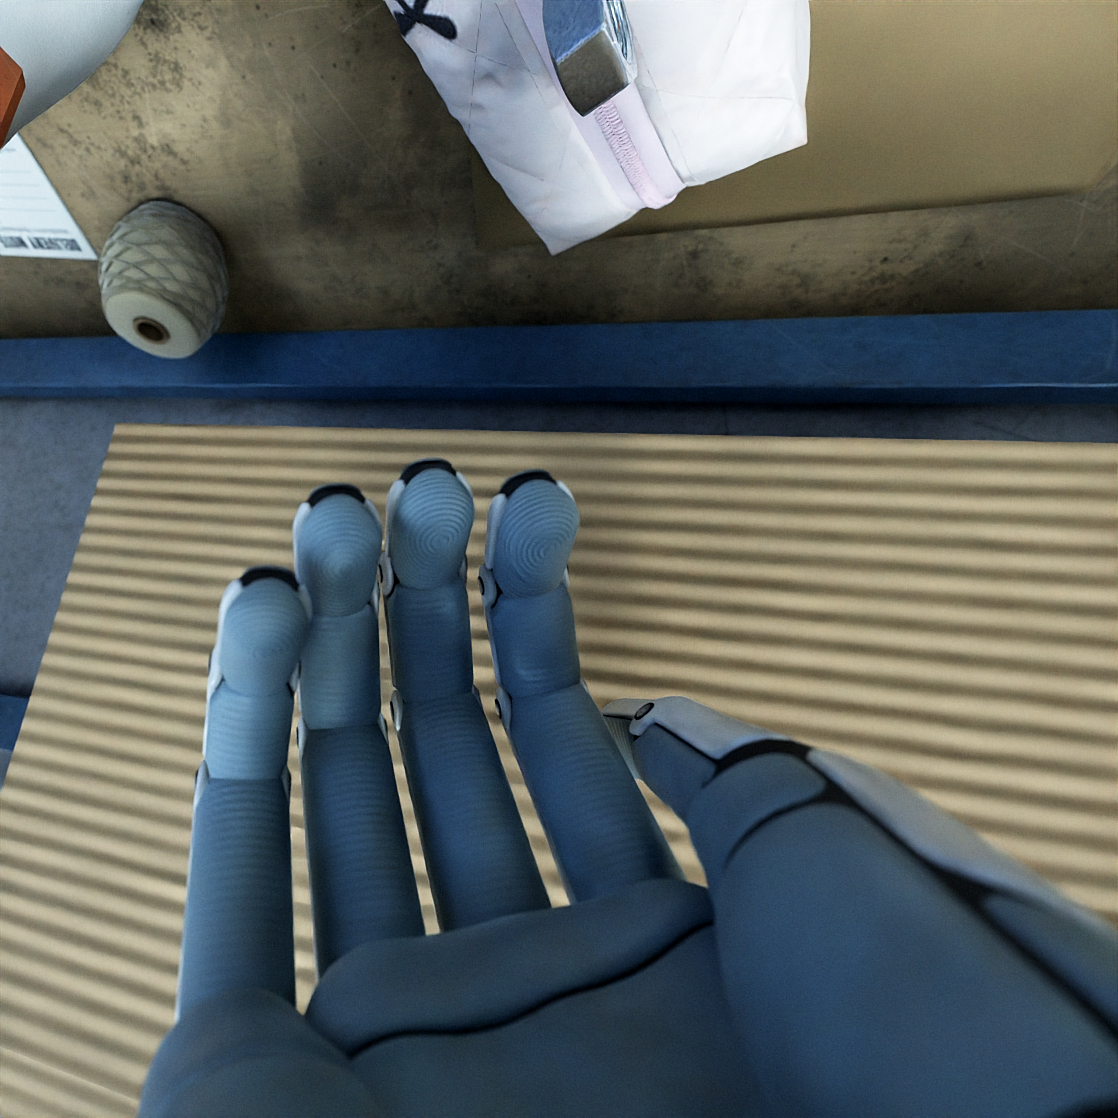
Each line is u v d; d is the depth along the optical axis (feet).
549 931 0.227
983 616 0.432
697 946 0.210
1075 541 0.432
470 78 0.570
